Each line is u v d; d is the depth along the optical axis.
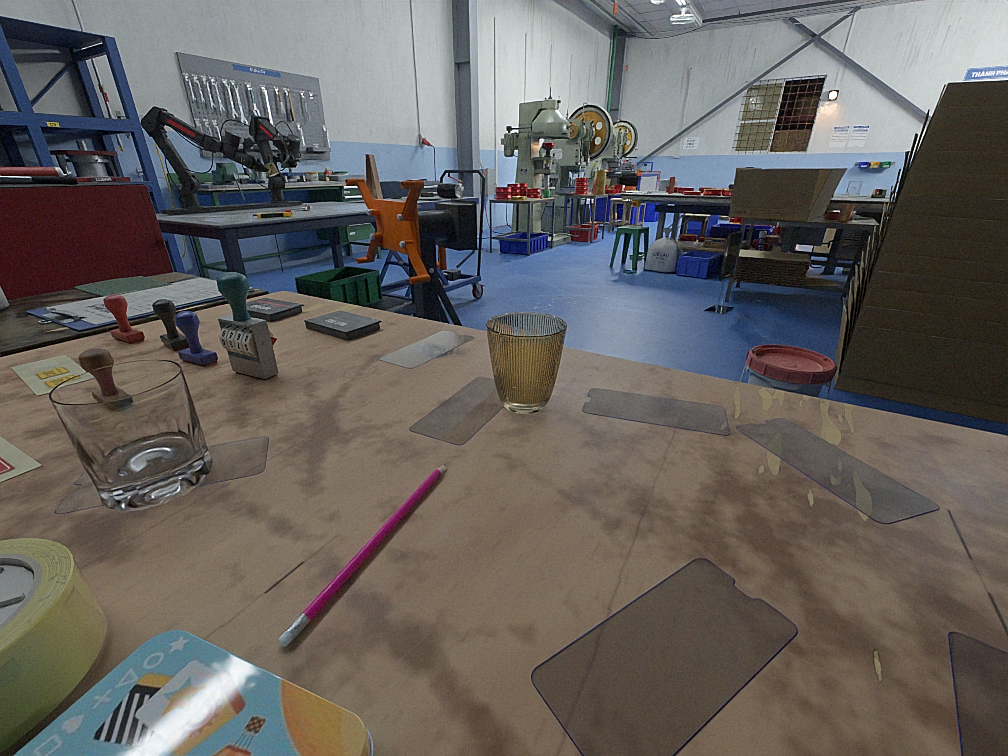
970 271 1.804
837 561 0.309
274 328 0.767
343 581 0.290
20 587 0.231
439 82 6.506
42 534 0.334
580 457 0.422
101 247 1.554
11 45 3.051
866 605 0.278
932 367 1.980
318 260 5.449
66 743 0.191
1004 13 8.191
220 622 0.269
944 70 8.810
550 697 0.230
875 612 0.274
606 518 0.348
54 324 0.790
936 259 1.845
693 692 0.232
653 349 2.738
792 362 1.943
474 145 7.038
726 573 0.300
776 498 0.369
